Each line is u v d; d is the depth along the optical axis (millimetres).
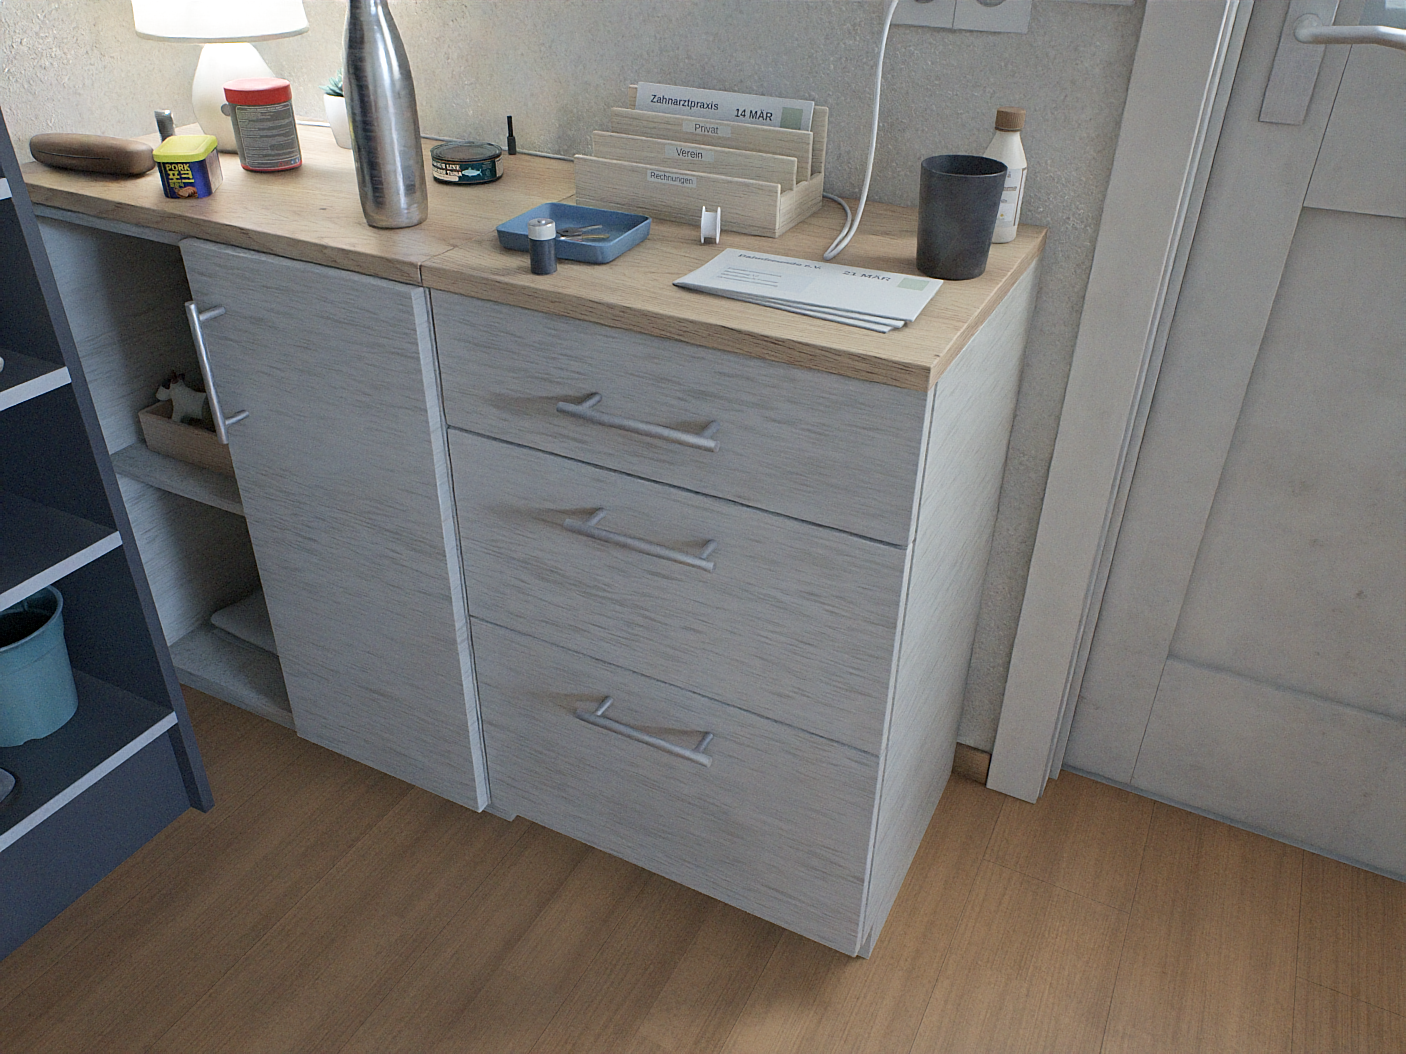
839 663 1102
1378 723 1417
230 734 1714
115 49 1510
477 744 1435
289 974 1359
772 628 1121
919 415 935
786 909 1317
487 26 1444
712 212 1154
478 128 1524
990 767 1614
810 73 1281
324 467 1295
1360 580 1357
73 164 1338
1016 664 1510
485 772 1470
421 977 1357
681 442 1008
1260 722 1490
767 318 986
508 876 1487
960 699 1547
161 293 1585
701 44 1324
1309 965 1389
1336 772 1474
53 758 1400
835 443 985
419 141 1170
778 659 1137
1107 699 1581
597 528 1115
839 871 1244
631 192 1234
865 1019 1316
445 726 1428
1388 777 1445
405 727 1471
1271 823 1555
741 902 1350
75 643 1514
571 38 1398
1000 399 1228
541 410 1126
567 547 1202
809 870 1266
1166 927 1433
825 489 1013
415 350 1140
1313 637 1417
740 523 1077
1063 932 1423
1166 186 1151
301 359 1226
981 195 1027
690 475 1077
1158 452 1381
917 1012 1324
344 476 1286
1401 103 1110
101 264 1493
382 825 1561
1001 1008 1331
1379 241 1184
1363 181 1154
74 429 1269
